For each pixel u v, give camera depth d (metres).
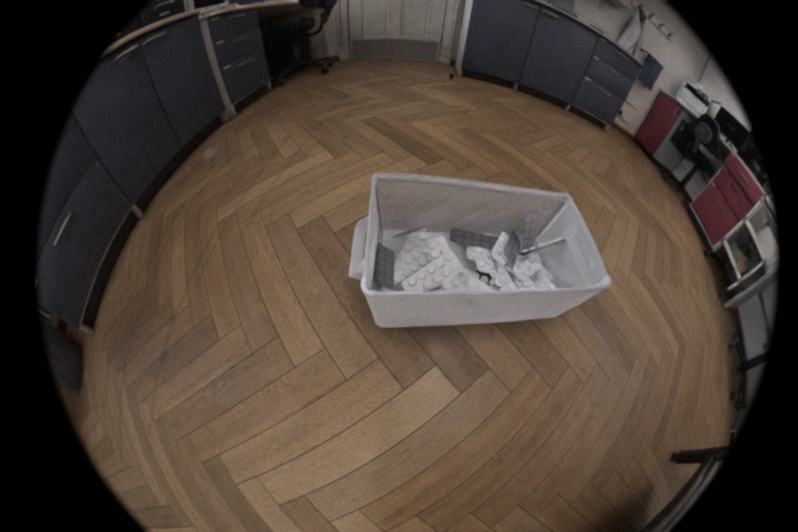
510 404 0.323
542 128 0.926
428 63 1.591
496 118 0.889
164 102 0.384
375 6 1.090
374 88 1.016
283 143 0.680
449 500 0.232
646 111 1.170
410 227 0.498
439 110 0.864
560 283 0.410
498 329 0.394
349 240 0.472
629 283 0.466
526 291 0.257
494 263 0.432
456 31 1.283
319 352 0.355
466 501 0.229
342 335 0.374
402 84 1.079
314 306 0.396
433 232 0.495
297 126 0.752
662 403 0.268
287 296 0.400
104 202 0.255
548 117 1.073
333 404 0.313
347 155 0.632
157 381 0.253
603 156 0.920
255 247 0.451
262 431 0.268
